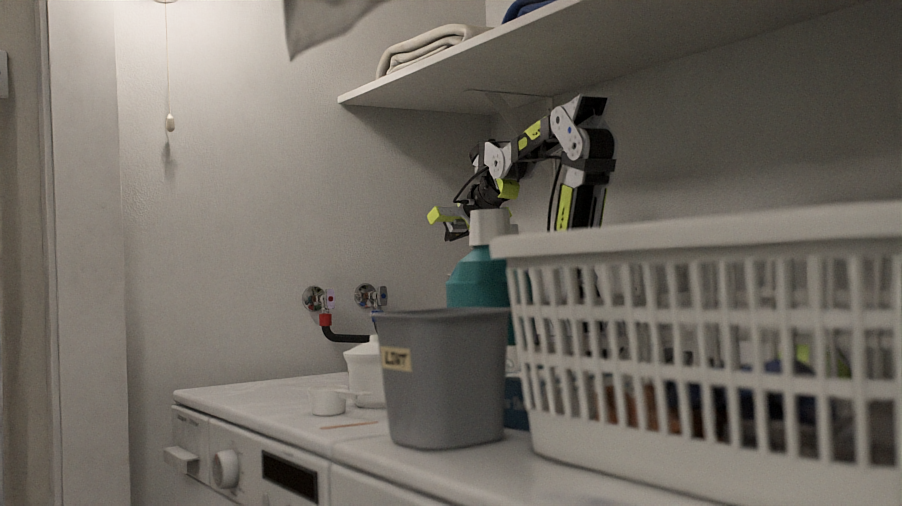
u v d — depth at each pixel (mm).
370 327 1940
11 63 1585
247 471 1290
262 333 1809
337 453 1040
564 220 1416
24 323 1578
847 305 1356
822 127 1385
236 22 1807
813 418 785
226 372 1766
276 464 1188
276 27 1852
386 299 1871
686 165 1618
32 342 1584
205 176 1760
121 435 1600
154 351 1694
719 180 1555
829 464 635
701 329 715
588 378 1024
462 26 1592
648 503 733
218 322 1762
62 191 1564
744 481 696
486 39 1442
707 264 1582
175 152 1731
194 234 1744
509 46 1482
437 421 973
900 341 601
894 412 686
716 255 696
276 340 1824
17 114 1586
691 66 1603
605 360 816
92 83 1598
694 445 735
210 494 1459
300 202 1865
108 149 1608
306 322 1861
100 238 1594
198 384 1736
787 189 1440
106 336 1593
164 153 1719
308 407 1345
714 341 1096
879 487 617
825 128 1381
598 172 1411
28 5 1604
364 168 1948
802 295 1008
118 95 1679
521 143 1527
